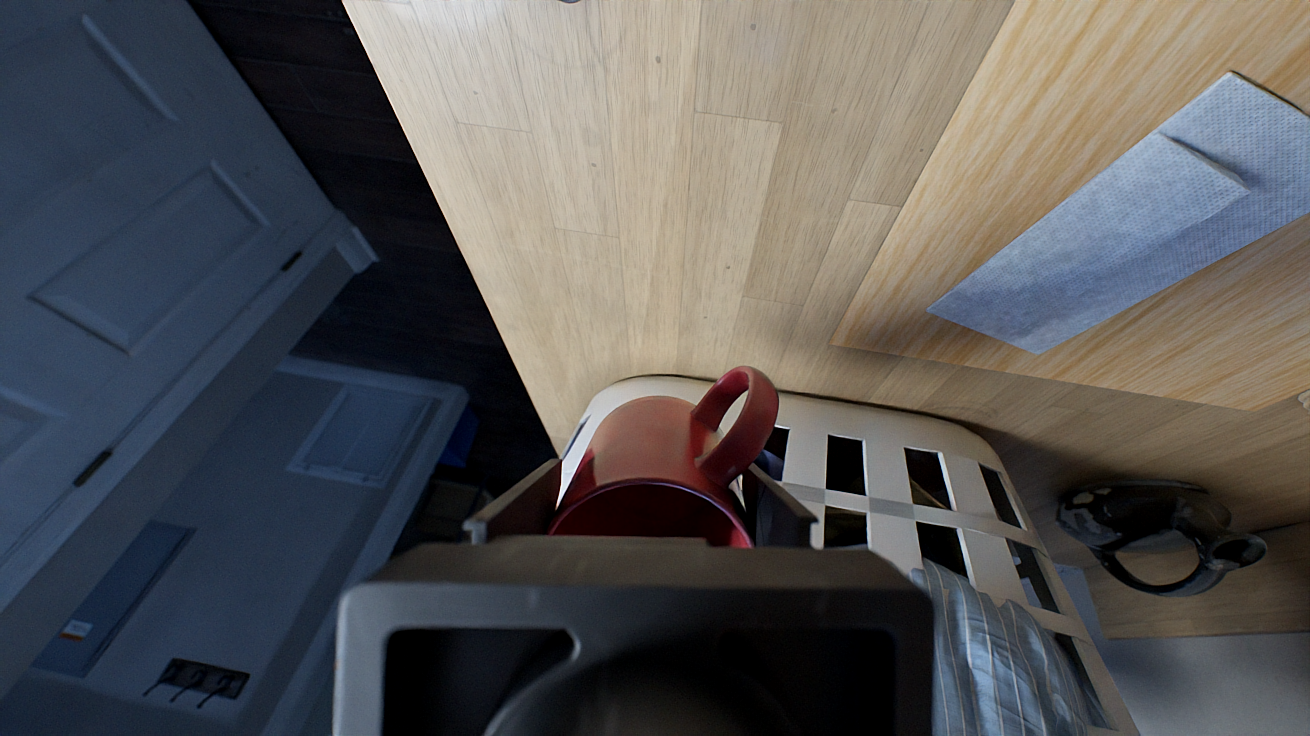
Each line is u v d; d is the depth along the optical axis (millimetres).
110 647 1964
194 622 2028
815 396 389
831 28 173
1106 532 422
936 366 328
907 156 208
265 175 1399
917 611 76
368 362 2712
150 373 1193
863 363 340
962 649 255
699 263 285
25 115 916
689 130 215
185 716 1845
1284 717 425
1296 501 396
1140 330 267
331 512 2320
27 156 928
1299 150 177
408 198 1575
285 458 2470
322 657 1980
